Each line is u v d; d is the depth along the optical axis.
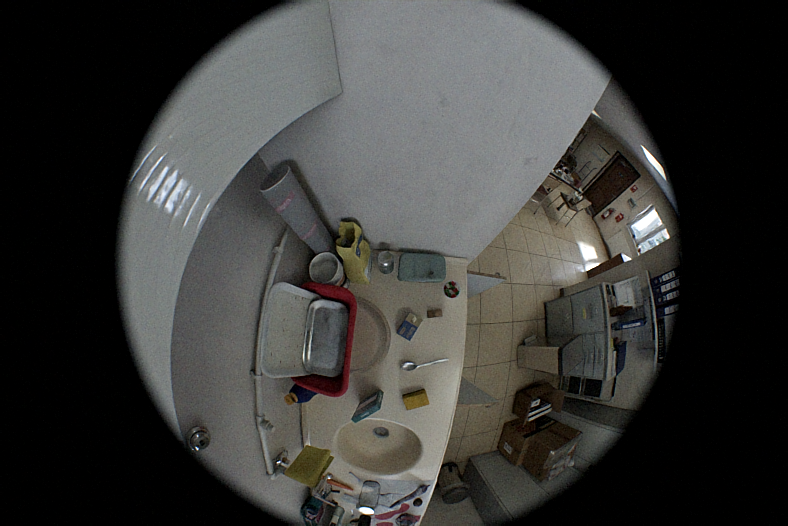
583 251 1.781
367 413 0.351
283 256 0.432
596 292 0.679
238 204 0.223
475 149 0.235
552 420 0.578
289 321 0.383
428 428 0.422
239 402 0.158
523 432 0.625
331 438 0.378
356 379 0.520
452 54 0.082
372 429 0.520
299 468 0.156
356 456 0.378
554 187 1.416
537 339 1.196
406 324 0.581
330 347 0.449
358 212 0.476
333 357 0.440
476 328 1.398
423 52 0.086
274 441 0.194
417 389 0.507
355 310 0.440
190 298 0.114
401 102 0.172
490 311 1.459
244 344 0.242
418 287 0.676
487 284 0.845
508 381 1.131
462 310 0.635
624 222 1.133
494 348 1.302
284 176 0.243
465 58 0.083
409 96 0.160
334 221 0.529
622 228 1.221
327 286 0.465
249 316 0.278
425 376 0.530
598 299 0.642
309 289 0.475
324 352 0.435
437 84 0.133
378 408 0.361
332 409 0.451
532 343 1.146
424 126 0.212
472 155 0.250
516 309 1.451
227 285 0.214
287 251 0.451
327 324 0.473
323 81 0.098
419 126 0.213
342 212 0.479
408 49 0.084
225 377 0.151
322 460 0.231
